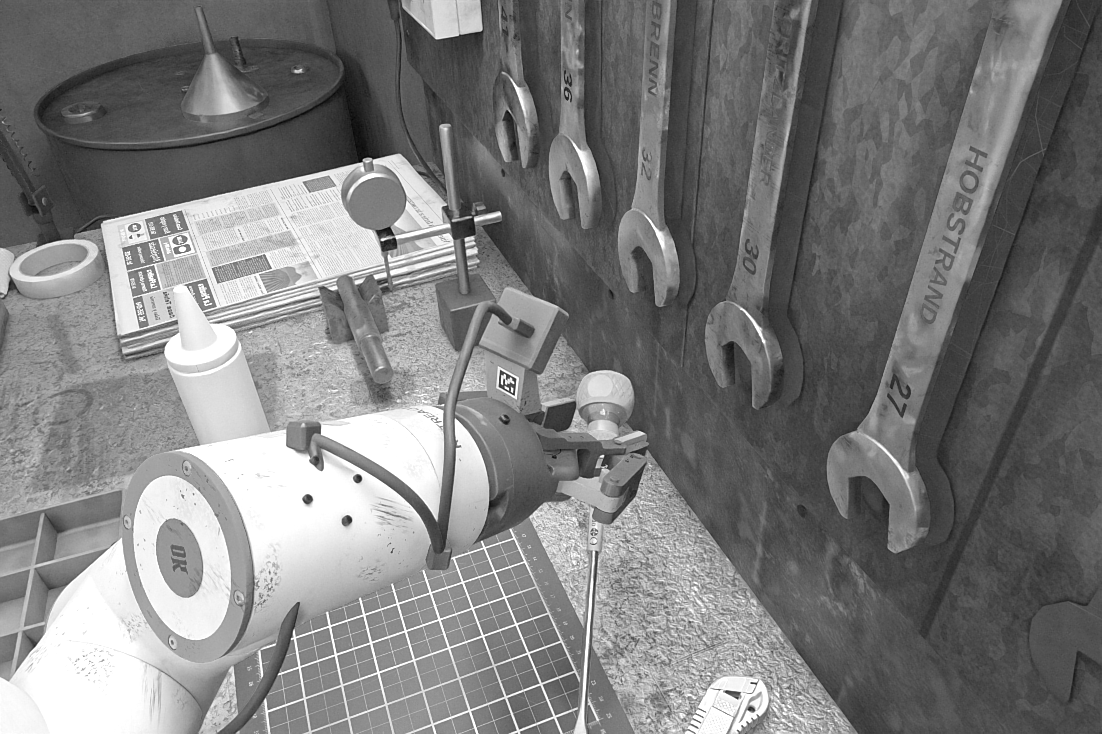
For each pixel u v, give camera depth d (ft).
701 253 1.678
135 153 4.642
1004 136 0.886
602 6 1.791
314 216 3.392
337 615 1.991
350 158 5.582
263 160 4.887
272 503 0.974
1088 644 1.022
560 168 2.097
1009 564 1.115
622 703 1.794
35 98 5.957
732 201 1.517
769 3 1.269
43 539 2.121
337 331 2.859
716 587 2.021
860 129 1.158
